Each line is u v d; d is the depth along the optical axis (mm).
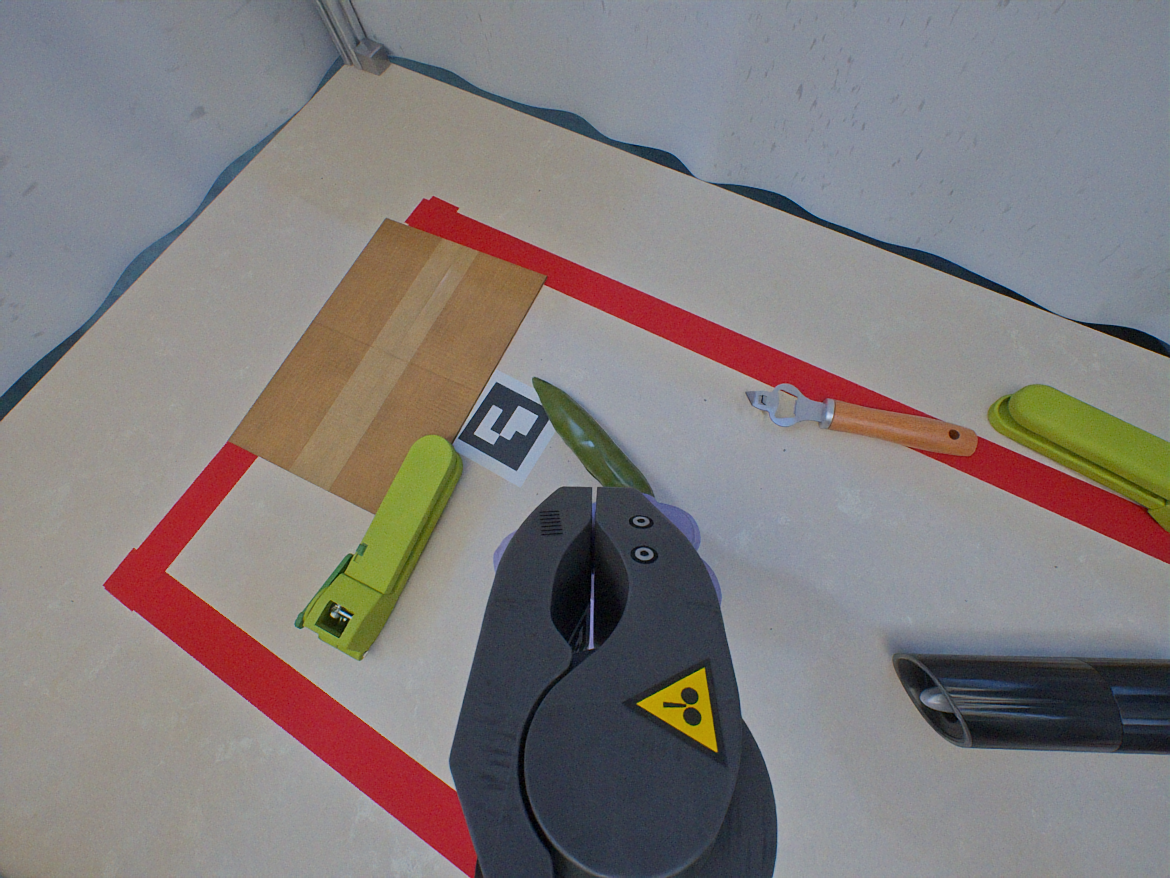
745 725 121
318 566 461
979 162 427
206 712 427
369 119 644
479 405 503
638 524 165
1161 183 373
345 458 489
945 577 423
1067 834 363
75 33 466
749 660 413
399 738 411
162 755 418
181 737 422
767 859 100
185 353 546
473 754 103
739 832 103
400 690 422
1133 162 373
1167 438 449
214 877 388
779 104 473
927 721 385
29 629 459
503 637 126
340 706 421
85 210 533
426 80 660
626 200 575
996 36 351
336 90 665
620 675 118
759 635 418
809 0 391
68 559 479
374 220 589
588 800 97
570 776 100
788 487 457
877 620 416
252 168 629
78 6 460
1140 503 419
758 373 495
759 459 467
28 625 461
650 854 90
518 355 519
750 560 438
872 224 524
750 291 525
